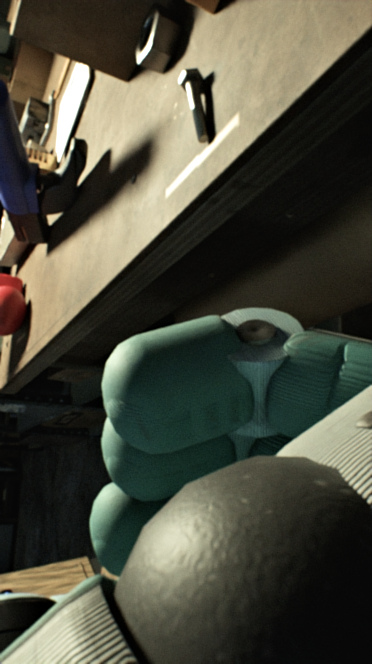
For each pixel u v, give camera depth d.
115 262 0.339
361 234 0.358
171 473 0.080
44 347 0.499
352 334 0.989
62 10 0.327
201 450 0.081
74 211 0.472
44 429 2.547
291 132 0.200
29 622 0.433
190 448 0.081
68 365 0.737
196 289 0.458
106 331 0.580
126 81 0.380
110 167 0.387
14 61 0.826
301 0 0.191
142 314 0.524
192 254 0.391
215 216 0.261
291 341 0.071
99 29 0.340
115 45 0.351
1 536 4.279
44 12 0.328
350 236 0.366
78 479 3.104
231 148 0.221
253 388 0.071
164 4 0.324
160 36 0.293
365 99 0.183
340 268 0.386
